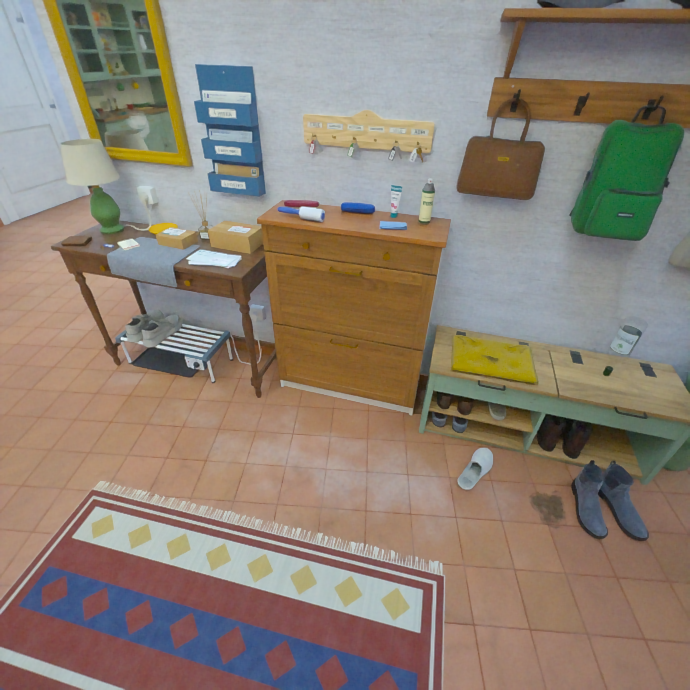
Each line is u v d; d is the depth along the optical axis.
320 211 1.634
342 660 1.300
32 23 4.185
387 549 1.593
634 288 1.705
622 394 1.678
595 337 1.887
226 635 1.348
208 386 2.330
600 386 1.716
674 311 1.715
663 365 1.840
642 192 1.329
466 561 1.562
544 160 1.519
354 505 1.743
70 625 1.362
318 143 1.678
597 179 1.394
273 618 1.391
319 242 1.687
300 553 1.571
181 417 2.133
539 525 1.686
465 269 1.867
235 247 1.927
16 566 1.514
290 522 1.675
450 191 1.681
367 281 1.736
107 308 2.988
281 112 1.682
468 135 1.541
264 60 1.584
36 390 2.275
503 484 1.842
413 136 1.579
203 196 2.028
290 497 1.768
